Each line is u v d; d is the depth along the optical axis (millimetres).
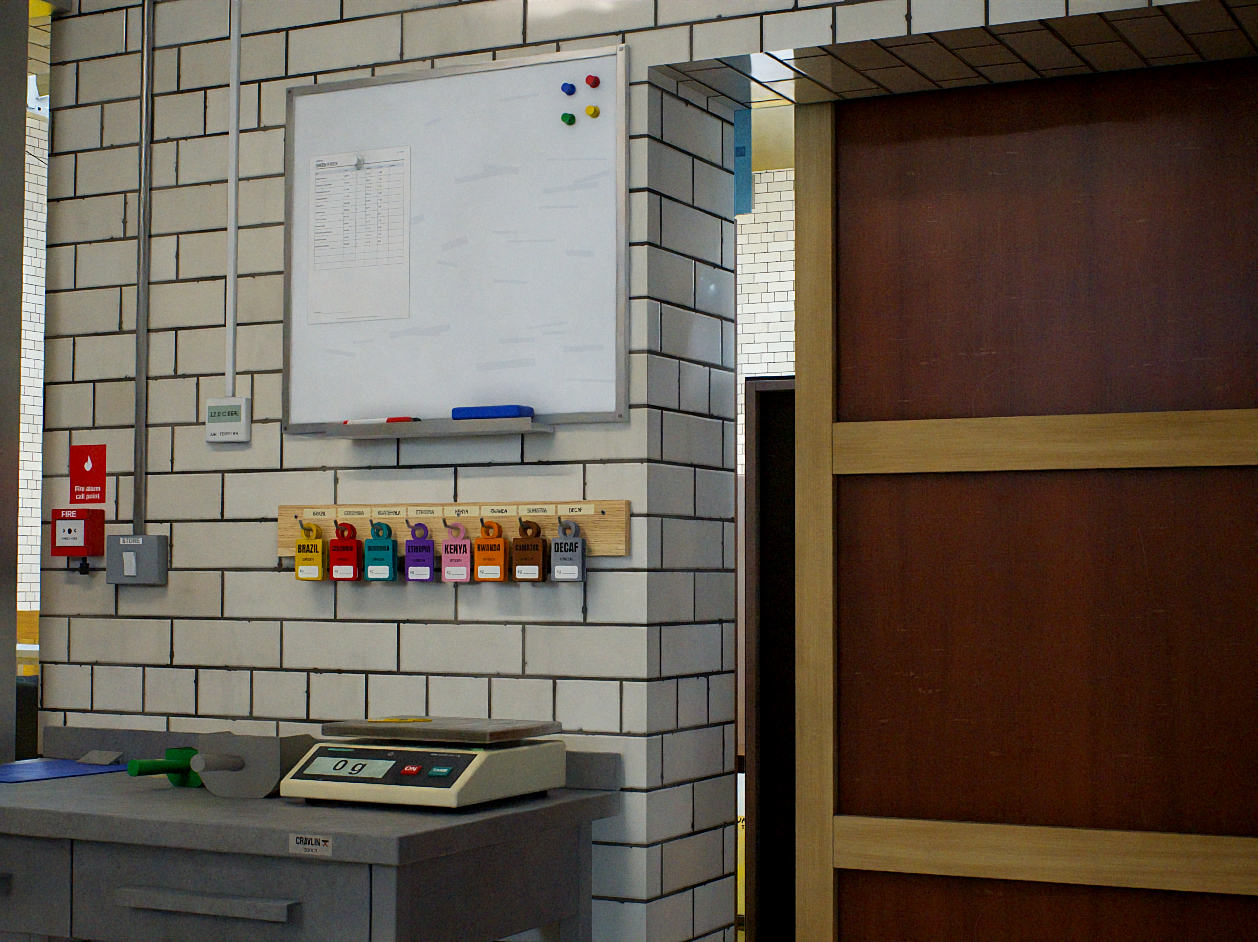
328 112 3560
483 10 3441
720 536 3515
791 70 3318
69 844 2972
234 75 3659
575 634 3306
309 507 3529
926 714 3458
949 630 3447
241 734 3599
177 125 3728
